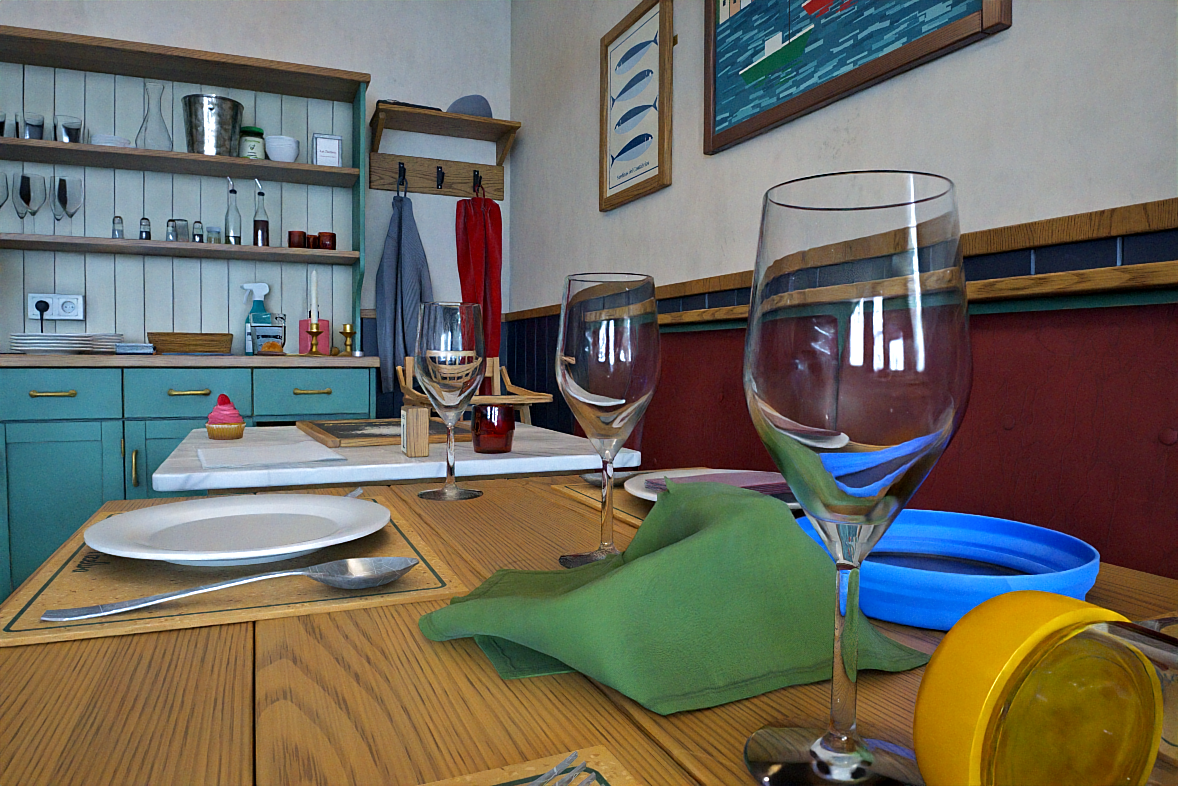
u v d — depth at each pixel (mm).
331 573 458
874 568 405
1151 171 878
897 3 1216
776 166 1535
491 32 3078
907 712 304
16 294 2423
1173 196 856
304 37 2789
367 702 310
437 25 2988
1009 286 962
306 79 2584
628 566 338
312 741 277
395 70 2930
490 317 3044
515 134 2932
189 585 453
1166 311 822
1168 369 813
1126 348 857
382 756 268
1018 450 970
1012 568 501
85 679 326
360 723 292
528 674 338
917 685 330
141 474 2177
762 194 1579
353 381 2411
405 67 2945
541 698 317
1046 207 1003
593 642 319
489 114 2895
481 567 519
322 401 2375
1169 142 858
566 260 2575
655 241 2004
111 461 2144
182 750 269
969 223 1117
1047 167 1001
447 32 3005
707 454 1632
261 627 395
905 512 556
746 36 1598
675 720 298
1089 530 873
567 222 2563
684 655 328
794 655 343
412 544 564
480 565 524
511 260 3124
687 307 1837
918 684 331
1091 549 437
